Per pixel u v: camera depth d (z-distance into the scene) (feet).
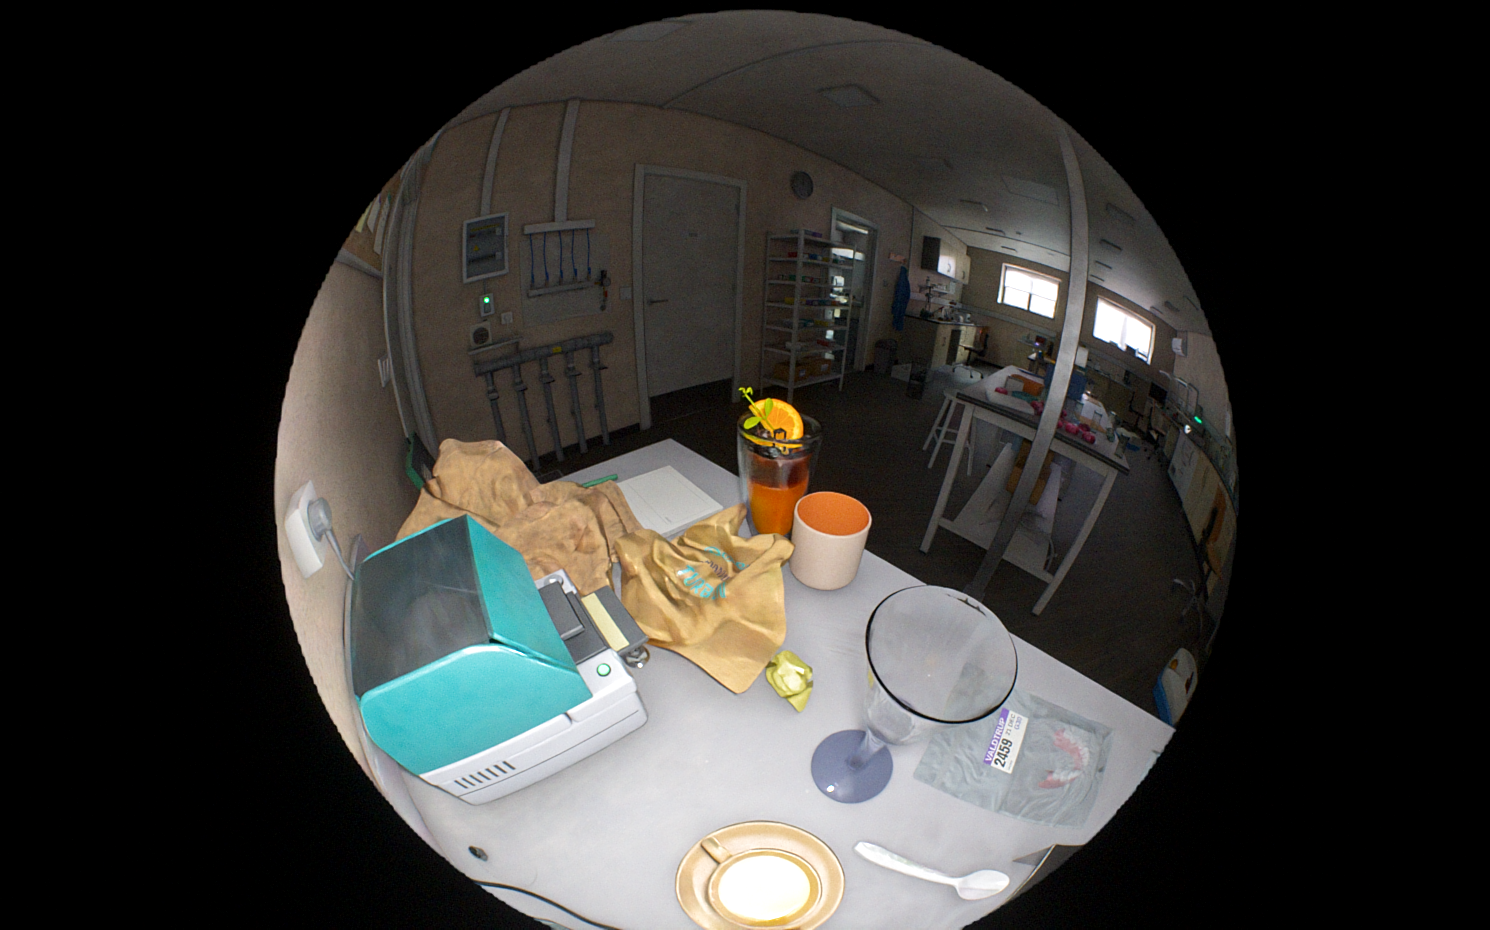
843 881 0.458
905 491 7.555
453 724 0.399
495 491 1.207
